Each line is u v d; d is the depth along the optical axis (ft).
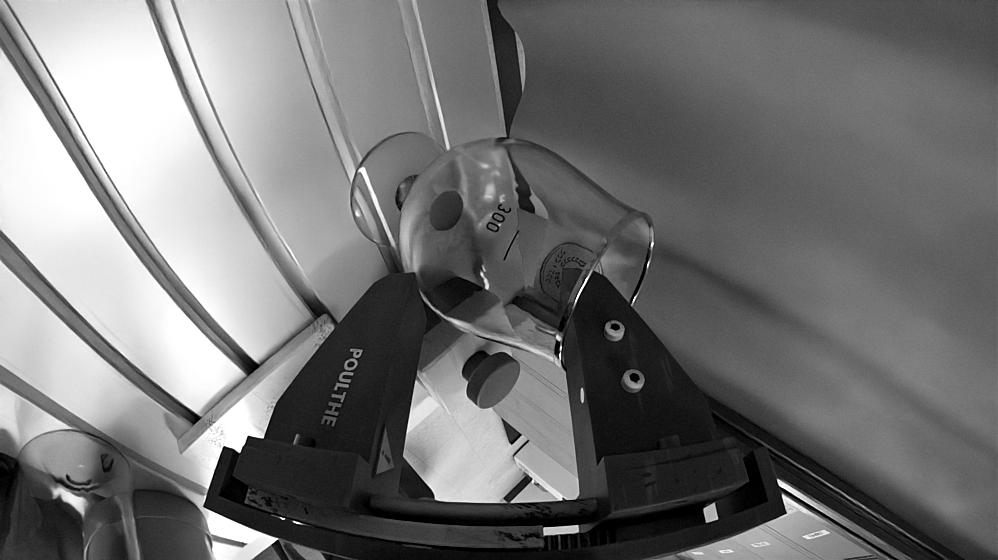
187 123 0.302
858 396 0.474
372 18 0.418
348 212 0.576
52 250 0.192
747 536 2.364
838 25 0.195
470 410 6.310
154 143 0.275
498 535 0.194
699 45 0.394
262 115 0.384
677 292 0.812
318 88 0.456
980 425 0.187
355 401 0.275
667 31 0.407
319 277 0.588
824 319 0.463
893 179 0.258
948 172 0.178
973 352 0.178
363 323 0.347
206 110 0.337
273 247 0.529
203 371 0.461
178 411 0.443
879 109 0.227
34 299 0.180
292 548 0.471
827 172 0.348
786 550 1.928
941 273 0.219
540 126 0.707
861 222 0.320
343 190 0.549
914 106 0.174
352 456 0.216
